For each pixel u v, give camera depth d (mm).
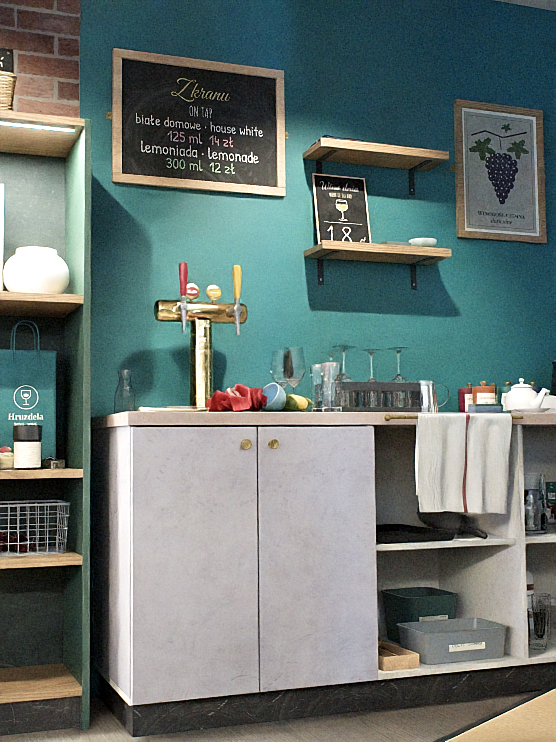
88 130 2977
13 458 2916
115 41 3399
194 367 3252
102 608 3086
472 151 3869
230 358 3463
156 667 2732
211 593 2802
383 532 3440
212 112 3497
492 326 3854
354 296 3652
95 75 3365
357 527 2977
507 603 3262
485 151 3891
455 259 3817
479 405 3233
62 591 3192
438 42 3861
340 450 2976
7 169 3228
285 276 3560
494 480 3090
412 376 3714
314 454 2945
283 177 3563
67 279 3072
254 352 3497
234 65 3527
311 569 2915
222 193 3497
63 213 3282
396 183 3749
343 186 3651
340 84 3695
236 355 3472
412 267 3744
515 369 3878
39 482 3192
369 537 2989
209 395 3250
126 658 2762
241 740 2726
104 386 3299
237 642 2819
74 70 3336
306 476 2931
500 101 3944
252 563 2852
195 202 3459
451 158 3844
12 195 3227
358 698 3014
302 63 3646
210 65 3494
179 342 3402
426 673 3046
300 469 2926
